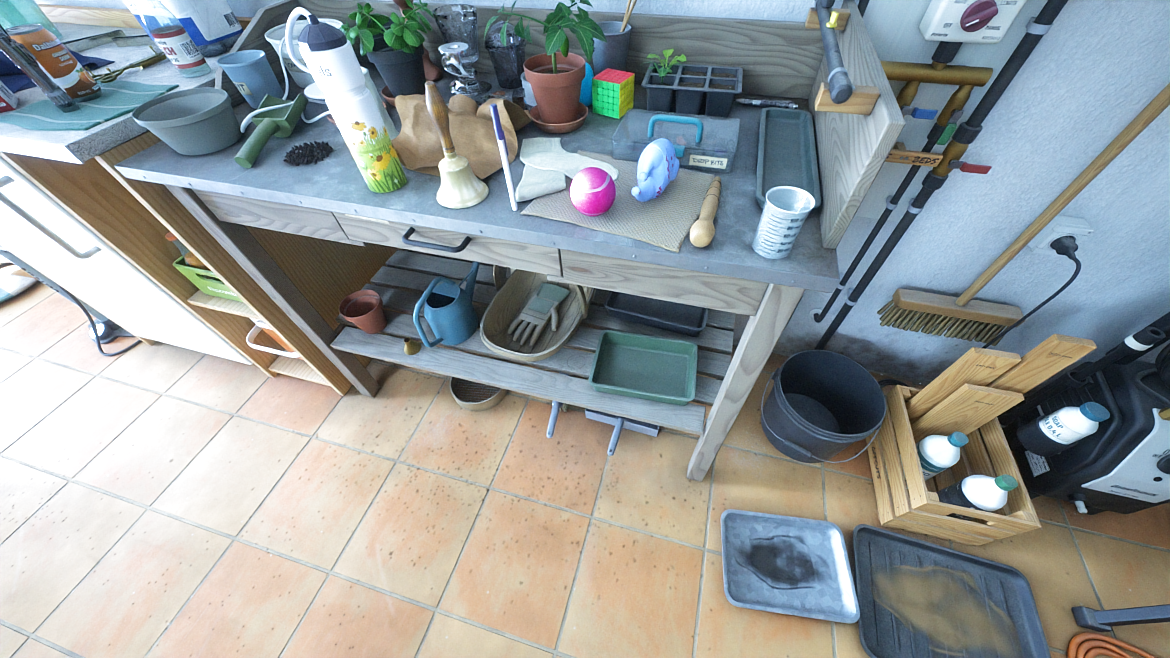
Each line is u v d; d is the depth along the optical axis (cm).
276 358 147.6
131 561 111.3
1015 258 101.3
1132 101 74.3
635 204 61.9
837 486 119.8
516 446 129.7
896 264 111.1
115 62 95.8
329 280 127.3
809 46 77.5
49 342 161.1
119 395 144.9
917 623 98.2
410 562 109.7
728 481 121.3
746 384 78.0
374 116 58.4
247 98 85.3
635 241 56.6
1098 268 97.9
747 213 60.1
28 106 79.5
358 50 101.6
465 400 140.6
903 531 111.8
